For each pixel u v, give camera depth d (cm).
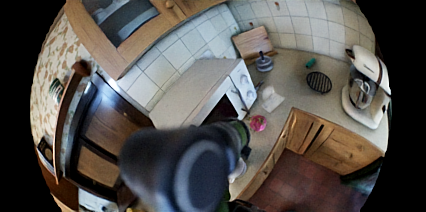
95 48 17.1
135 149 5.9
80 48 22.6
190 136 5.8
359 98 13.4
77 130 32.1
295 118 56.2
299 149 79.5
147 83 58.5
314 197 53.7
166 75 64.6
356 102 16.9
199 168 5.4
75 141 31.6
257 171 40.5
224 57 88.6
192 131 6.1
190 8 31.6
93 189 37.9
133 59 27.5
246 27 83.5
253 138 50.7
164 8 26.2
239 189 39.2
